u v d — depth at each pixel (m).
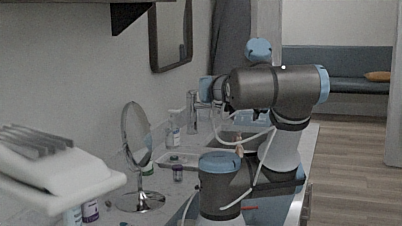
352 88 4.814
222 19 2.324
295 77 0.783
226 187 0.912
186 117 2.046
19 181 0.421
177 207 1.215
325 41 5.230
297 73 0.788
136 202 1.217
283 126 0.836
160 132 1.759
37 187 0.401
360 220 2.736
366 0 5.003
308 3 5.189
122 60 1.468
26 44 1.021
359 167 3.611
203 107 1.858
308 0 5.181
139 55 1.587
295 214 1.164
